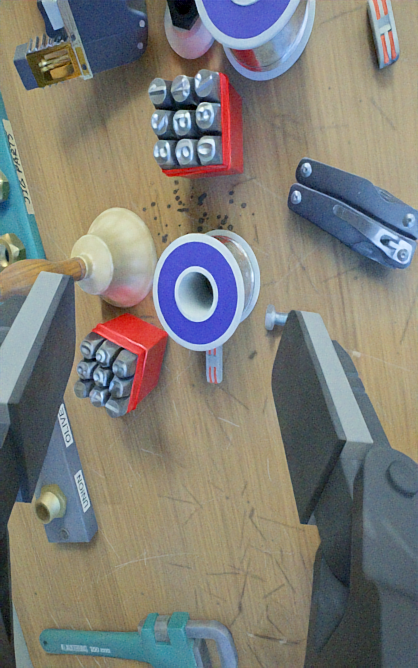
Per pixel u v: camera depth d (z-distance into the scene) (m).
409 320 0.317
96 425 0.445
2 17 0.380
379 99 0.293
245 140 0.330
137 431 0.428
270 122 0.321
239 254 0.325
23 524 0.520
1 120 0.381
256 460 0.388
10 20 0.378
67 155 0.388
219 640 0.430
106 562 0.484
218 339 0.299
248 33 0.250
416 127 0.289
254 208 0.339
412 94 0.286
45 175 0.401
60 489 0.452
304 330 0.089
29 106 0.390
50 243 0.415
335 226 0.304
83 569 0.500
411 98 0.287
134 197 0.374
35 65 0.321
